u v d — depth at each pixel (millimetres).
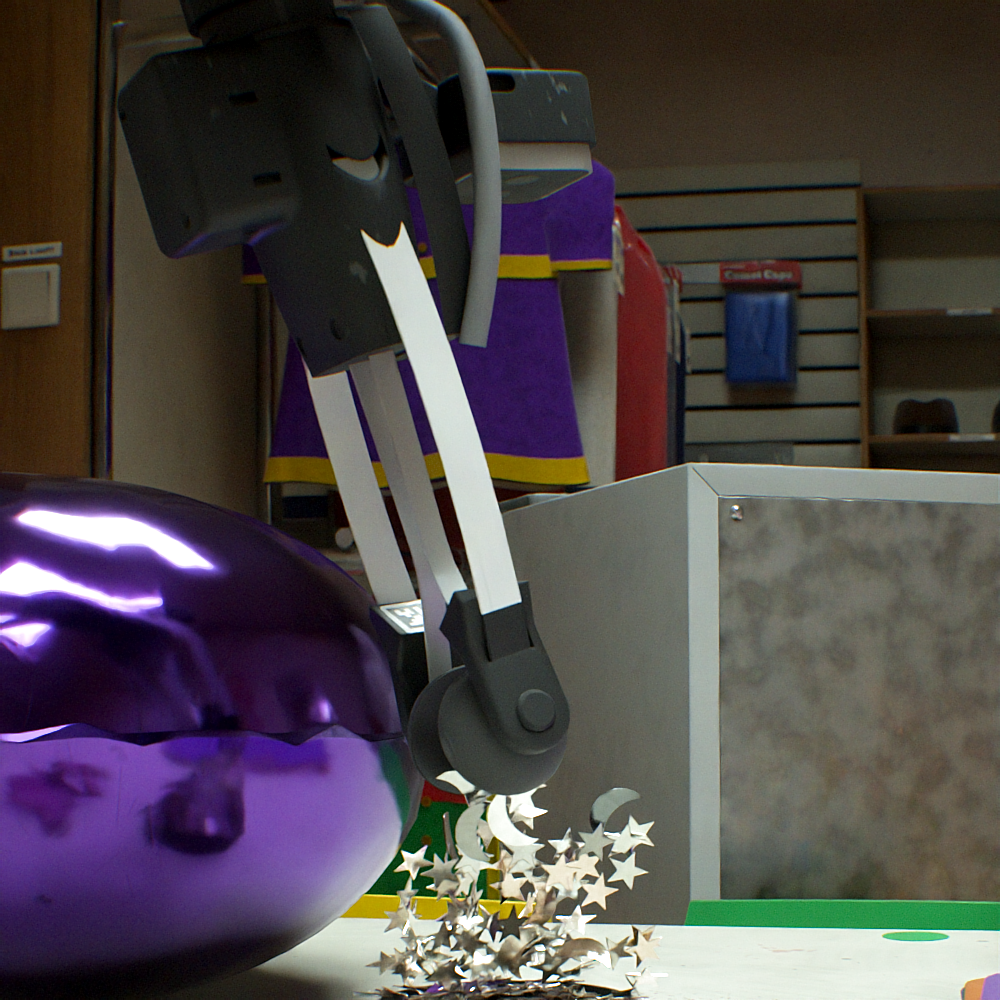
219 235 522
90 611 591
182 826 601
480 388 2849
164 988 680
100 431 2587
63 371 2565
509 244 2833
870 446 4836
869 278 4925
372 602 715
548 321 2832
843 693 1206
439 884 578
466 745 549
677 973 814
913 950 869
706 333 5131
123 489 665
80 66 2540
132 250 2712
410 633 576
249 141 515
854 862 1214
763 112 5085
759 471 1182
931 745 1227
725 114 5107
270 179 521
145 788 592
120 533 624
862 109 5028
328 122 516
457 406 529
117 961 632
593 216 2803
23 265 2571
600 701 1331
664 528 1207
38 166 2559
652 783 1238
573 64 5188
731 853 1188
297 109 517
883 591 1212
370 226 521
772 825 1196
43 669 578
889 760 1218
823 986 776
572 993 587
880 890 1221
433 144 532
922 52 4985
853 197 5028
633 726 1269
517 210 2829
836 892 1211
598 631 1331
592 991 606
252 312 3178
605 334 2901
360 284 526
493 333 2846
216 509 685
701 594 1174
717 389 5133
